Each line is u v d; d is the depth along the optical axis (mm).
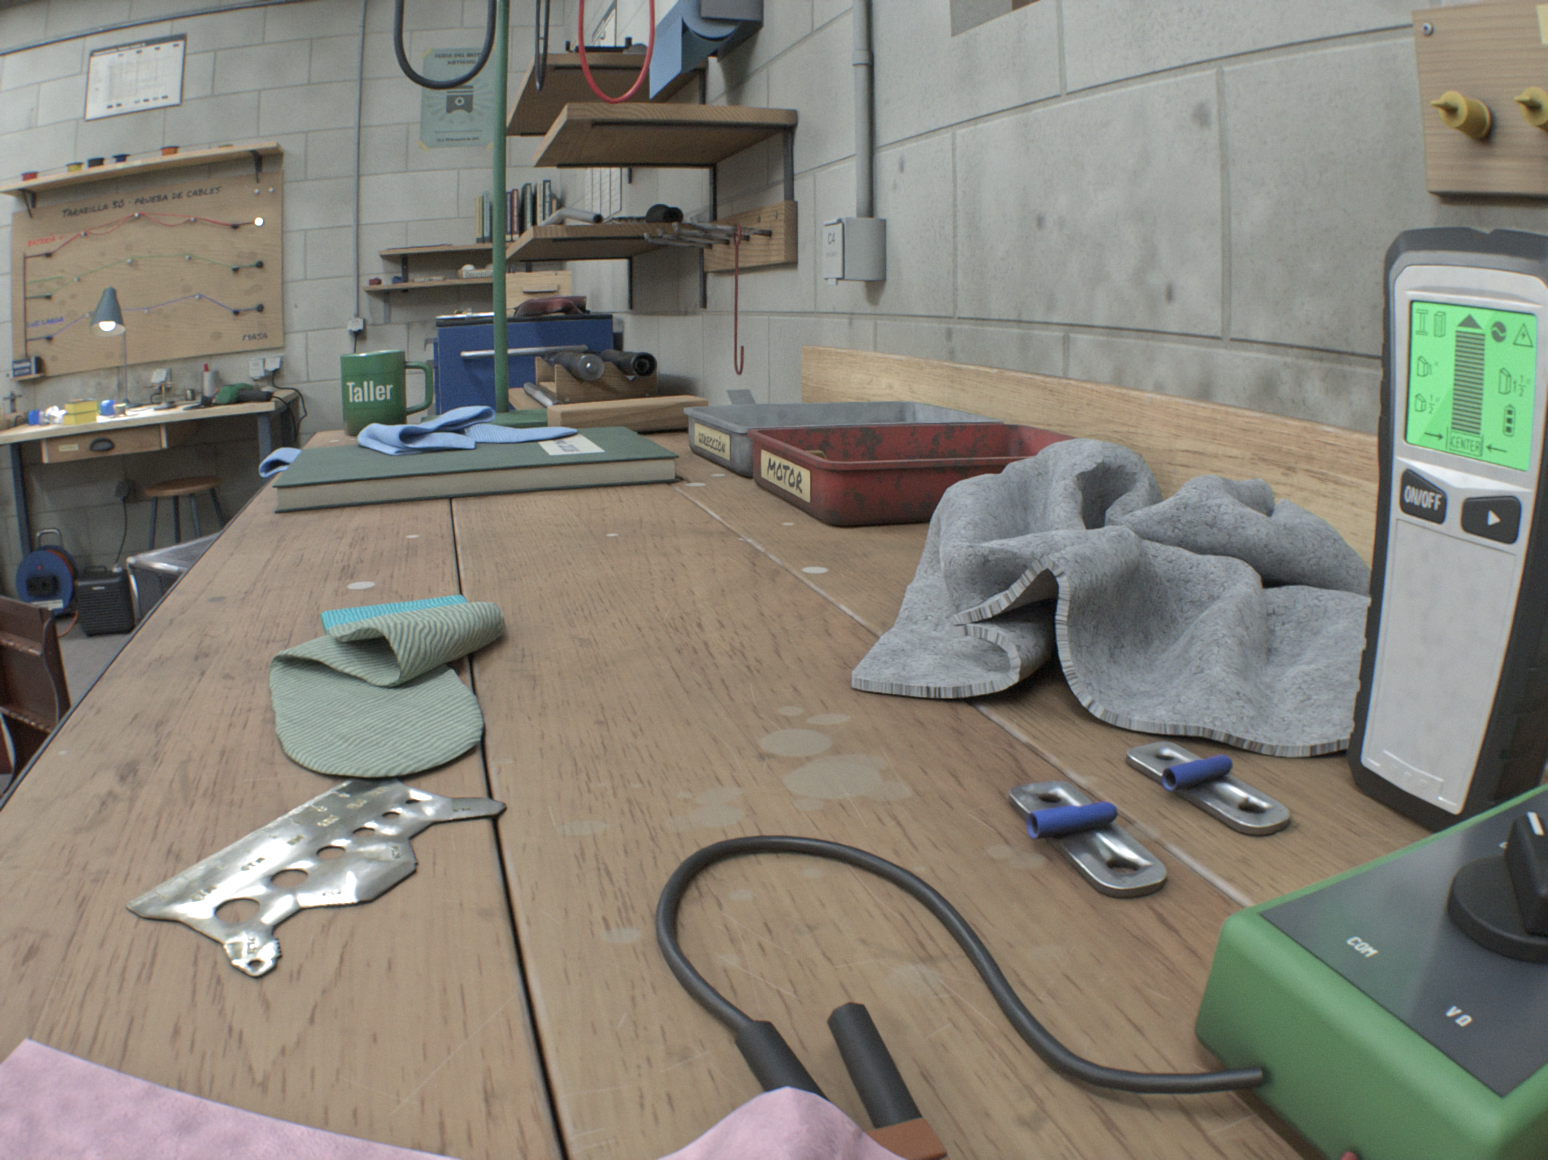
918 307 1086
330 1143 148
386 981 201
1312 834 253
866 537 611
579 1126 163
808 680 382
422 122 3603
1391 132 463
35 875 224
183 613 464
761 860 257
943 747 322
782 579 519
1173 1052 175
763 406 973
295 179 3517
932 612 425
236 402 3176
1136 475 437
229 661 397
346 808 275
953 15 926
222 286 3519
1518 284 198
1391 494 253
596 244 2008
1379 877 168
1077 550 342
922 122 1020
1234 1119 154
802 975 209
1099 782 294
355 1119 159
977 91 904
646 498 734
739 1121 133
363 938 216
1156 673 364
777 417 980
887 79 1083
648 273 2379
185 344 3531
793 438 789
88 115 3156
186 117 3304
